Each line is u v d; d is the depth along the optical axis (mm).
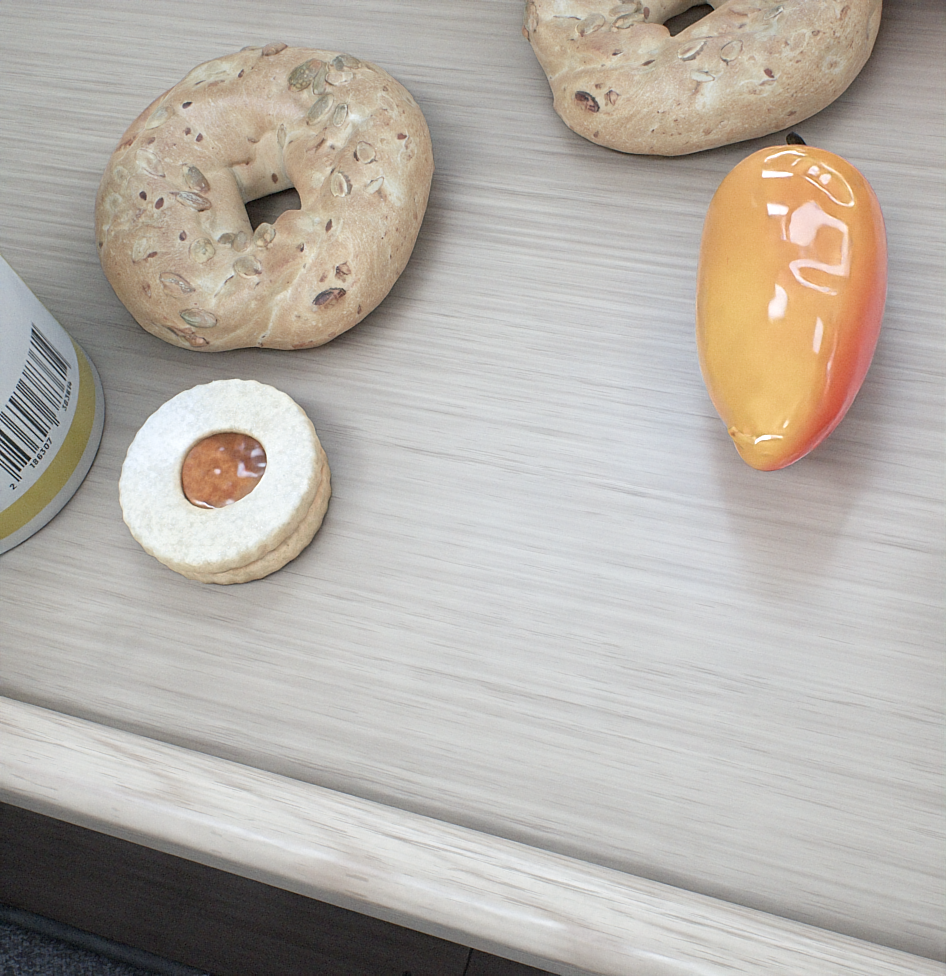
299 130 355
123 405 354
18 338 312
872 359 291
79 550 337
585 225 353
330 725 304
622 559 309
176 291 334
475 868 265
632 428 323
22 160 402
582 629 303
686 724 289
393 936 987
